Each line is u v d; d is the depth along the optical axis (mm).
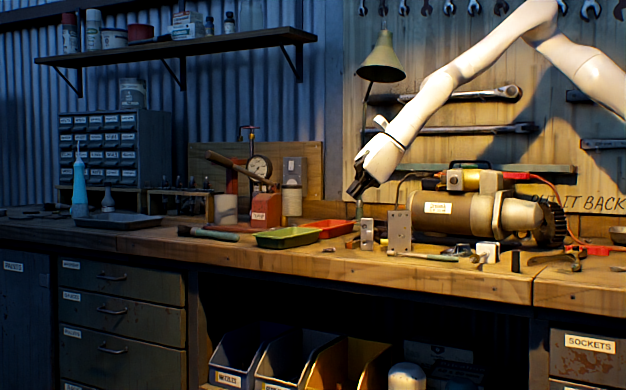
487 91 1834
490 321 2038
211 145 2479
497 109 1852
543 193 1795
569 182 1756
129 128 2429
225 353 1772
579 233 1761
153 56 2545
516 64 1817
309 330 1812
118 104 2930
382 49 1672
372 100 2033
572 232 1770
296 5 2235
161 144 2536
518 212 1439
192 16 2342
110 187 2377
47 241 1959
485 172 1484
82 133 2607
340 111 2174
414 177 2005
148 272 1754
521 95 1813
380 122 1467
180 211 2407
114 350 1848
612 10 1679
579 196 1744
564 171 1713
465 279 1236
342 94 2166
